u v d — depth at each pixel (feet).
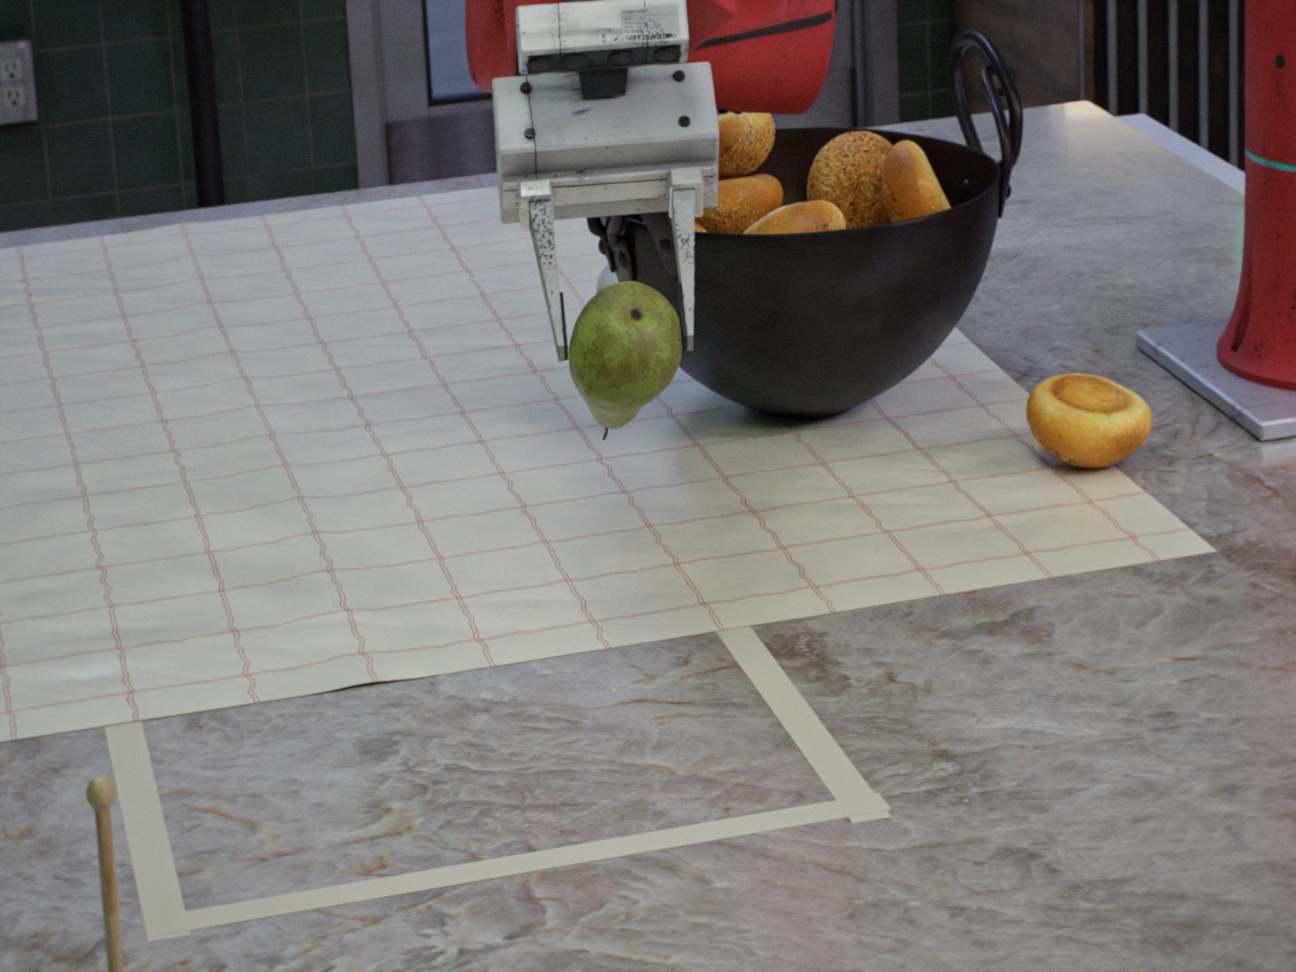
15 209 17.797
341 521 6.524
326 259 8.300
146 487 6.780
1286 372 6.826
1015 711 5.504
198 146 17.176
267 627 6.033
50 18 17.597
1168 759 5.297
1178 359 7.051
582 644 5.873
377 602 6.112
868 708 5.550
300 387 7.341
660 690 5.671
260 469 6.826
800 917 4.864
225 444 7.003
